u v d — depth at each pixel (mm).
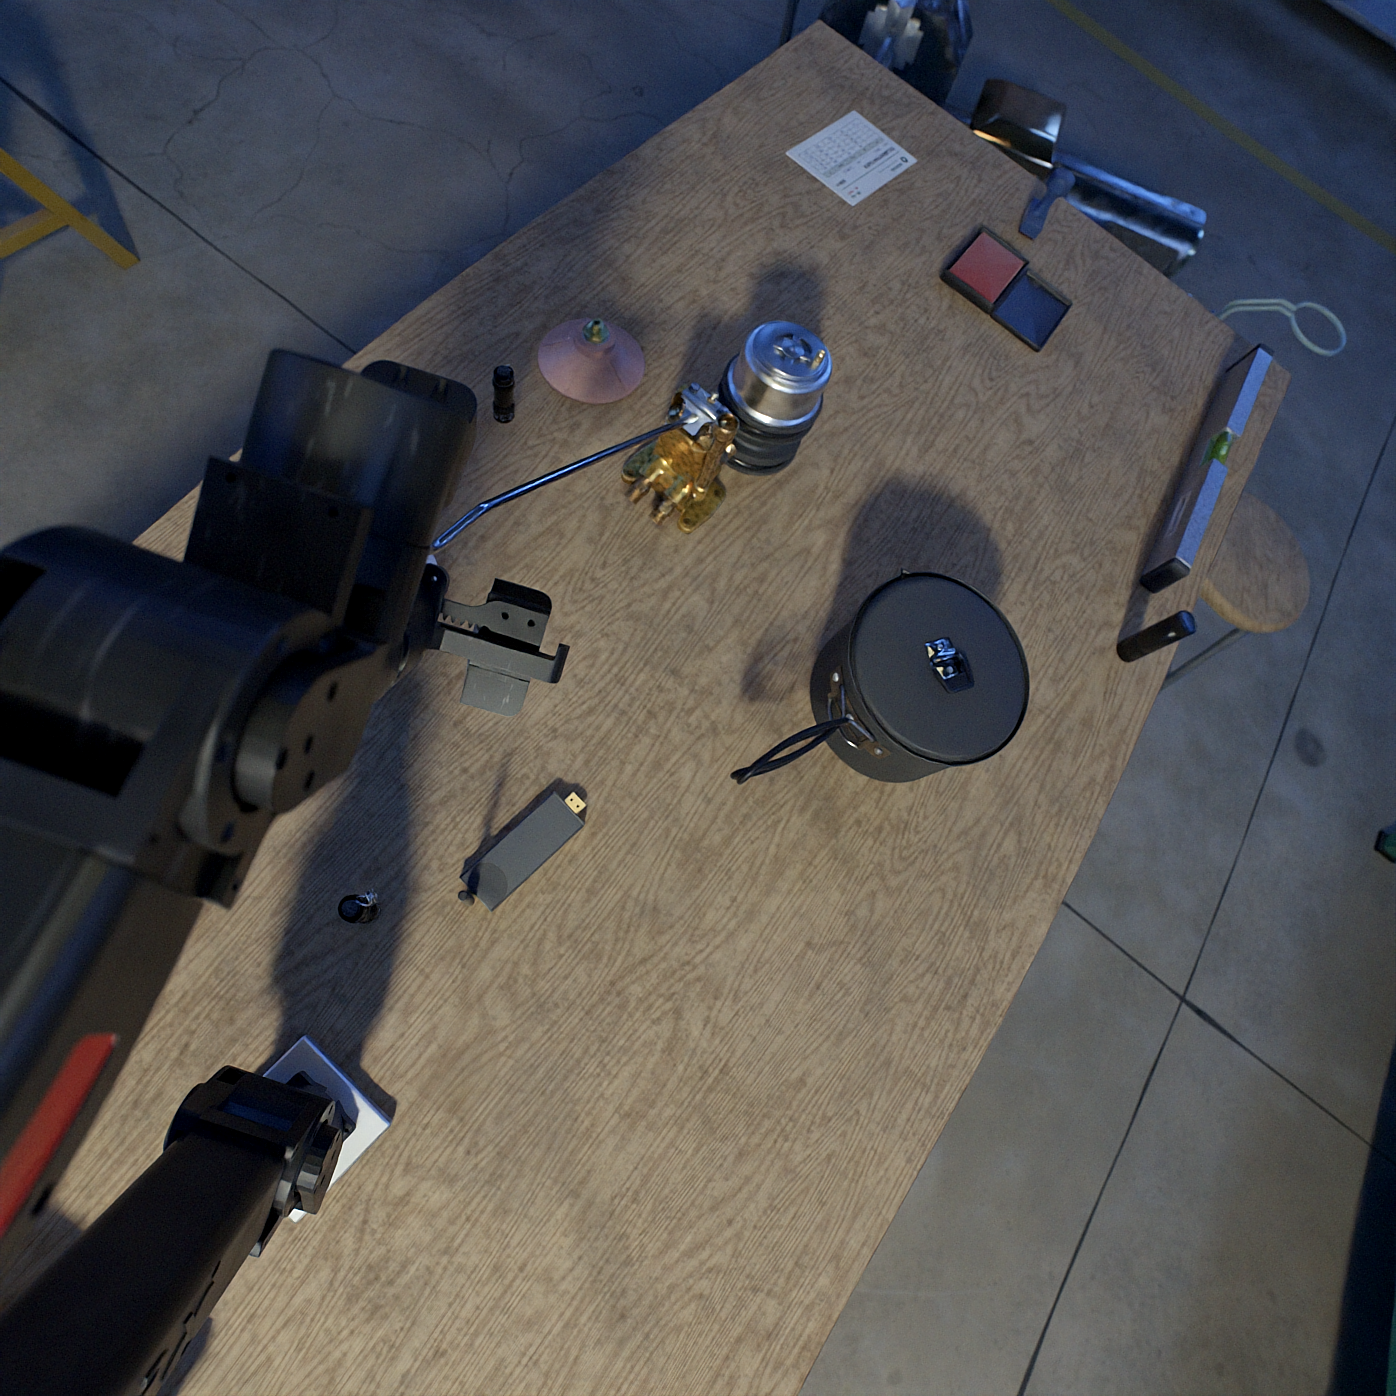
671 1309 487
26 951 120
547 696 594
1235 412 792
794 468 701
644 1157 513
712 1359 483
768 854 594
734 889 581
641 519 654
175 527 571
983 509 734
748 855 590
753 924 576
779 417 617
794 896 588
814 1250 516
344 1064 492
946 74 1570
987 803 644
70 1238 434
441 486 224
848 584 677
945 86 1590
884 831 618
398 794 551
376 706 565
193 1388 427
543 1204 491
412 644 282
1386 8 2869
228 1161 320
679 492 628
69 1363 225
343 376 191
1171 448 822
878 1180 538
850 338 764
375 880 531
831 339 758
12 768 127
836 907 592
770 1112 538
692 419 558
